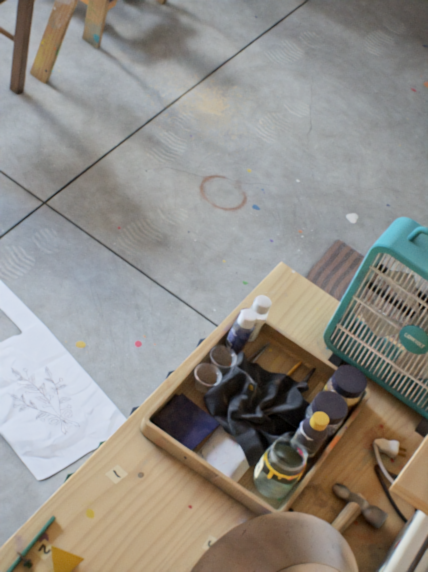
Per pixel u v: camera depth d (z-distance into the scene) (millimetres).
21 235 3604
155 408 2171
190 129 4080
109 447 2137
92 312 3499
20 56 3867
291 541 1291
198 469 2141
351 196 4088
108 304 3532
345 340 2396
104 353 3422
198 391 2258
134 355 3445
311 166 4126
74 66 4123
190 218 3828
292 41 4529
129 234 3720
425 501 1512
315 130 4247
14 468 3120
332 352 2407
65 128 3928
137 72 4188
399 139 4342
